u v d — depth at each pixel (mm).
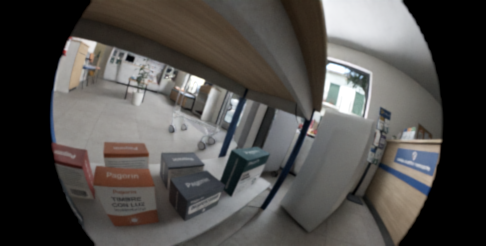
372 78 1273
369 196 904
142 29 223
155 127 1369
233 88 845
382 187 706
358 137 490
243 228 523
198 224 297
